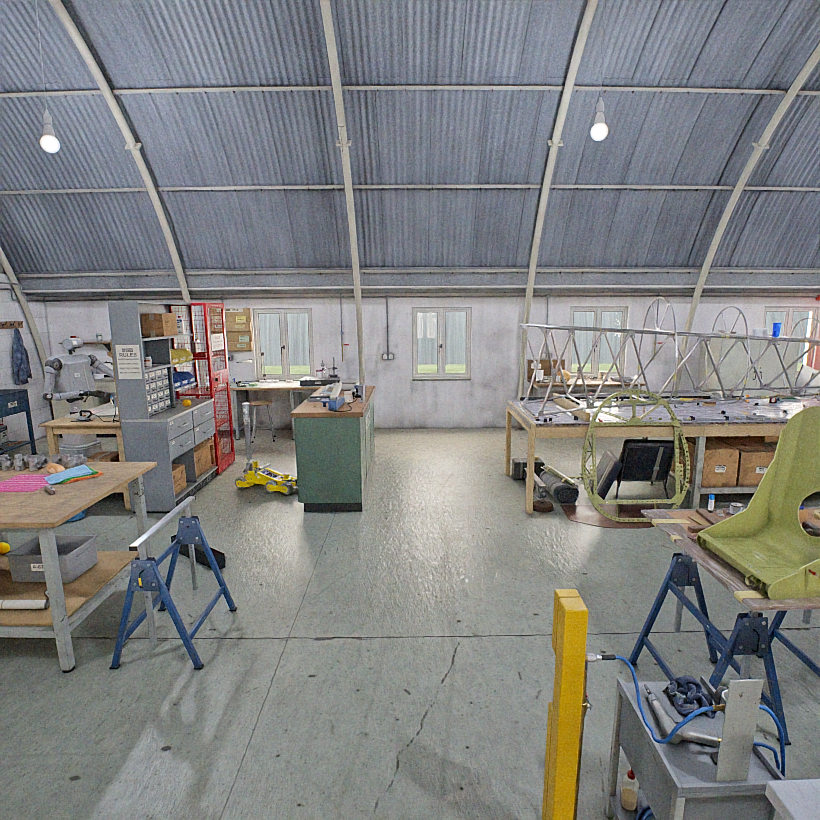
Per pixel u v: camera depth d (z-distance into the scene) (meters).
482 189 6.555
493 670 2.708
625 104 5.729
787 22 4.934
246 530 4.475
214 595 3.442
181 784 2.039
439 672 2.696
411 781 2.058
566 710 1.548
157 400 4.901
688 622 3.101
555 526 4.522
